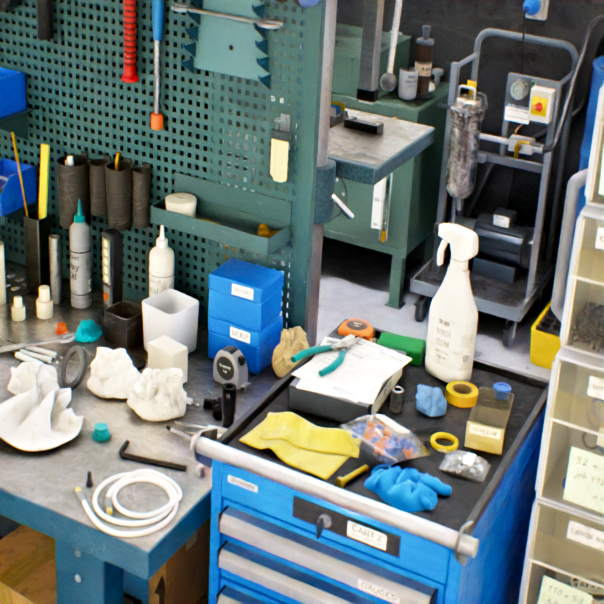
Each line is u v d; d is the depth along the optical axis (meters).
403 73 4.719
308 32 2.190
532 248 4.733
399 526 1.700
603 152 1.763
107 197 2.475
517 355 4.635
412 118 4.645
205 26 2.293
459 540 1.659
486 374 2.214
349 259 5.420
